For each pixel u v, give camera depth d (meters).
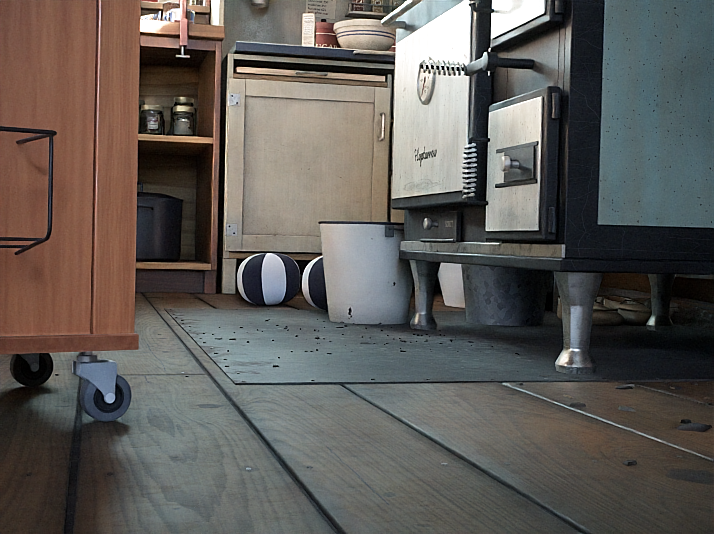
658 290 2.418
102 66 1.017
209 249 3.581
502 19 1.704
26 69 0.984
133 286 1.042
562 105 1.544
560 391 1.373
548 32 1.597
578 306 1.553
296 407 1.192
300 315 2.604
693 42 1.563
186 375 1.449
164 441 0.975
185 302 3.069
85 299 1.022
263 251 3.547
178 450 0.935
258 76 3.541
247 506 0.745
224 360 1.610
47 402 1.186
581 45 1.524
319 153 3.586
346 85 3.594
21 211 0.986
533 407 1.231
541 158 1.555
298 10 4.154
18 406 1.153
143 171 4.033
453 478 0.853
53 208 1.002
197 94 4.071
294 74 3.557
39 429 1.019
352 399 1.264
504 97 1.764
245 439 0.993
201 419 1.099
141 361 1.603
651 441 1.030
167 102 4.046
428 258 2.123
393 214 3.648
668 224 1.563
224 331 2.104
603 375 1.537
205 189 3.746
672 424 1.136
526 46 1.677
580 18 1.522
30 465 0.858
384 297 2.378
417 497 0.786
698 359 1.795
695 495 0.814
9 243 0.981
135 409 1.153
